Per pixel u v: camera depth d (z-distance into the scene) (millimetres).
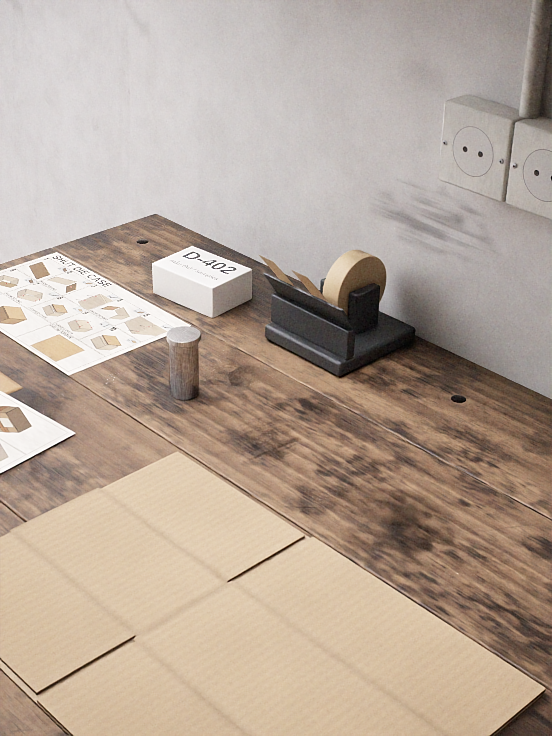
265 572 999
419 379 1292
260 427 1204
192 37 1495
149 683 887
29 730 855
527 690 887
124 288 1470
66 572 995
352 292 1314
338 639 931
